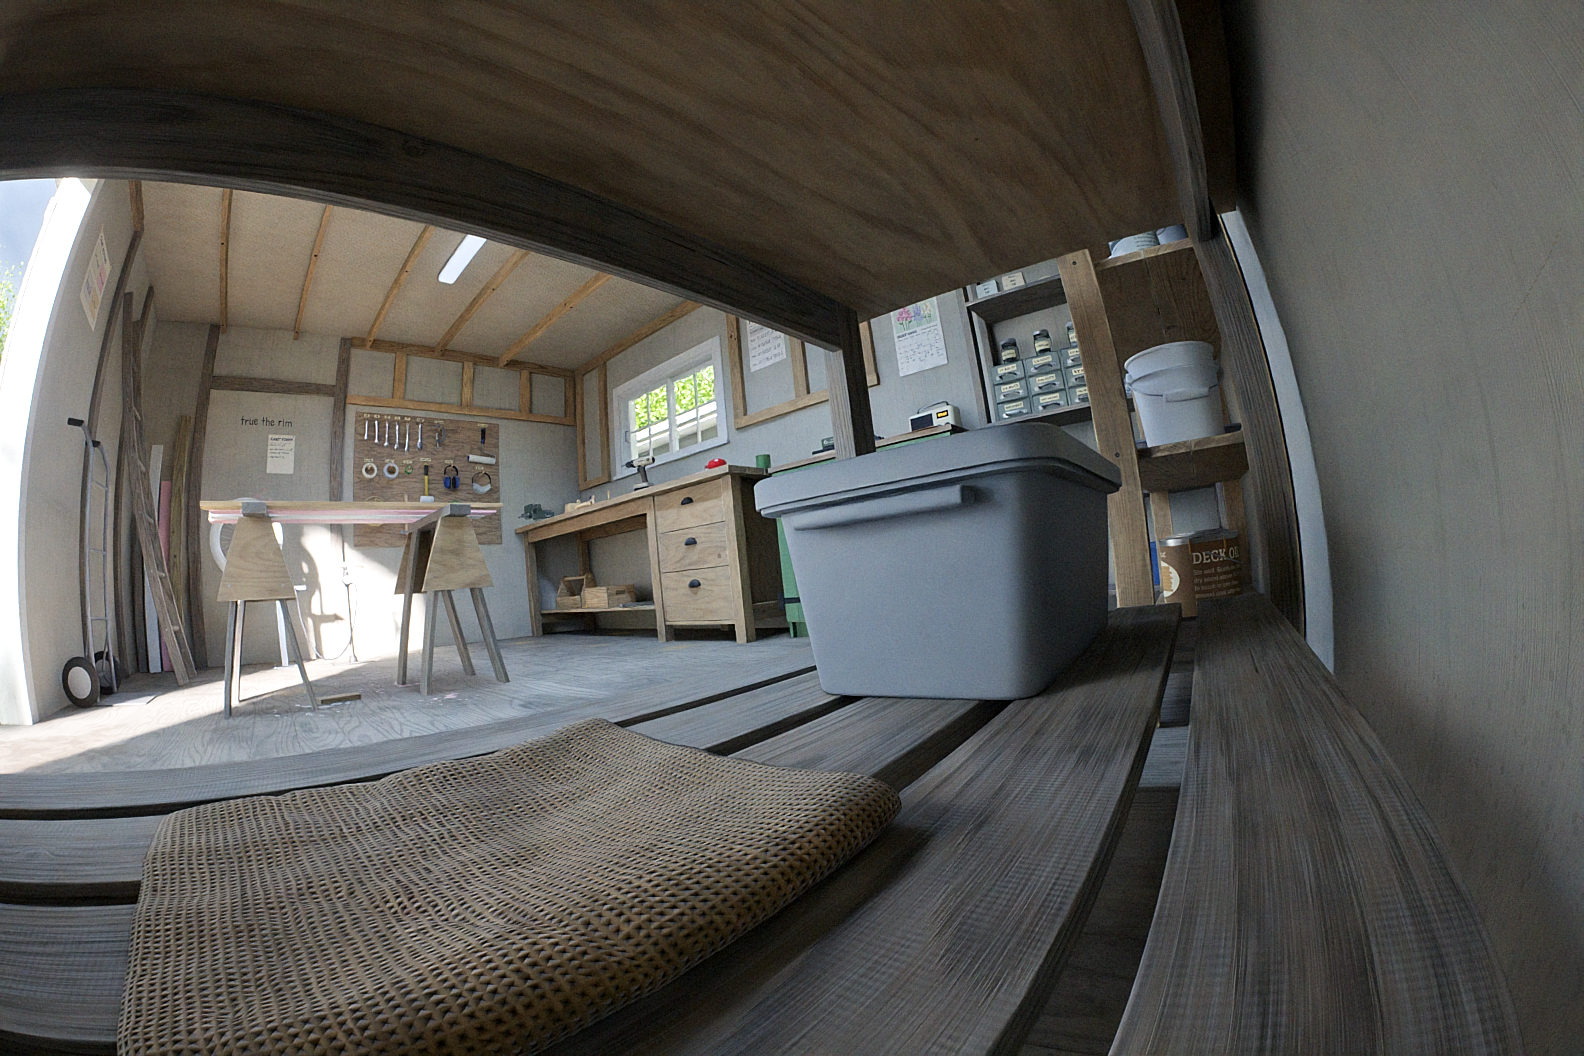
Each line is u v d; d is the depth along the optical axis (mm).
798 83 423
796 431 3459
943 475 337
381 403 3626
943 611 360
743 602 2885
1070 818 169
